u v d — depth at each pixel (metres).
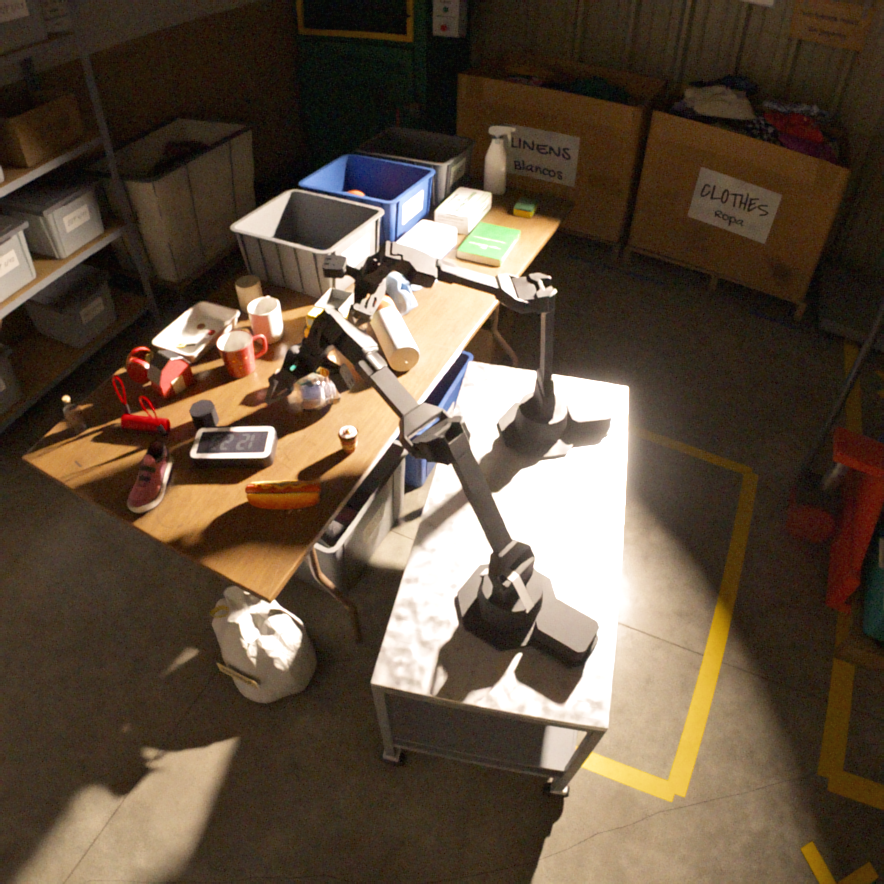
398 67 3.268
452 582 1.355
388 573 2.039
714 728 1.683
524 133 3.134
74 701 1.677
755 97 3.115
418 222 2.046
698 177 2.884
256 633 1.547
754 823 1.485
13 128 1.911
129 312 2.780
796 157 2.563
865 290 3.210
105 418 1.421
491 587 1.254
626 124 2.853
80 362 2.566
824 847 1.422
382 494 1.949
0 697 1.658
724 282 3.320
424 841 1.480
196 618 1.900
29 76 2.178
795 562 2.077
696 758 1.624
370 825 1.504
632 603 1.974
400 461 1.966
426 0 2.970
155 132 2.889
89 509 2.172
